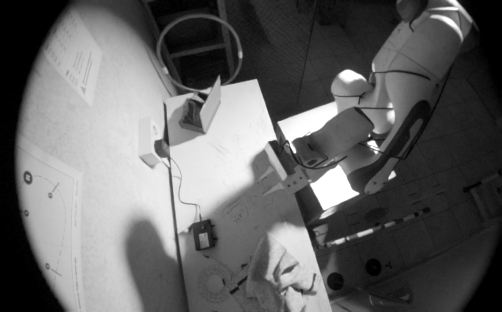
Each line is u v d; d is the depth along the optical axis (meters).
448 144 1.878
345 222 1.601
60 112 0.366
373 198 1.675
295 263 0.727
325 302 0.712
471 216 1.594
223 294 0.724
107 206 0.460
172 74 1.344
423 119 0.425
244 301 0.708
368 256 1.497
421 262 1.445
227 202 0.860
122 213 0.514
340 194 0.922
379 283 1.338
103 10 0.589
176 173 0.911
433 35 0.368
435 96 2.119
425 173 1.759
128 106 0.681
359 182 0.499
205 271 0.750
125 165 0.585
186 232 0.795
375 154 0.491
